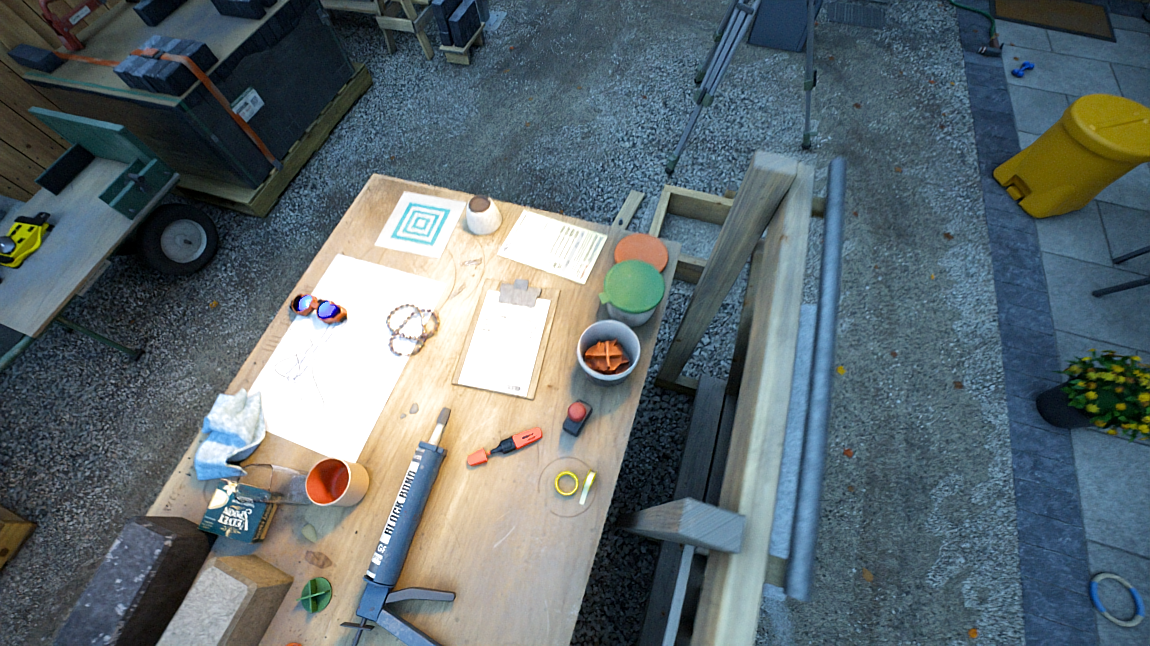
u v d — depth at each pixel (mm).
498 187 2105
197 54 1635
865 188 1984
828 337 544
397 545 694
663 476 1485
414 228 1046
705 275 913
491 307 931
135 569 651
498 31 2701
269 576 685
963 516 1364
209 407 1684
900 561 1321
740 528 423
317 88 2200
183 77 1612
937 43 2450
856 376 1594
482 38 2612
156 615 670
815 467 477
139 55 1635
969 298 1706
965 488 1401
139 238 1716
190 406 1689
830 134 2150
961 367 1584
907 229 1871
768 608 1290
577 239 1002
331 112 2315
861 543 1352
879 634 1241
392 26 2447
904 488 1414
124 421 1680
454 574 716
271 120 2008
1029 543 1319
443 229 1039
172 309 1911
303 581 721
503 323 913
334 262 1016
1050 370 1558
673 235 1918
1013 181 1908
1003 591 1266
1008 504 1371
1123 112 1598
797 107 2251
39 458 1632
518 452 800
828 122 2189
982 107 2190
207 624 613
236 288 1936
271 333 942
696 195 1834
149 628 663
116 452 1620
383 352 905
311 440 830
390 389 868
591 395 840
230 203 2152
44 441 1662
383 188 1113
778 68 2402
